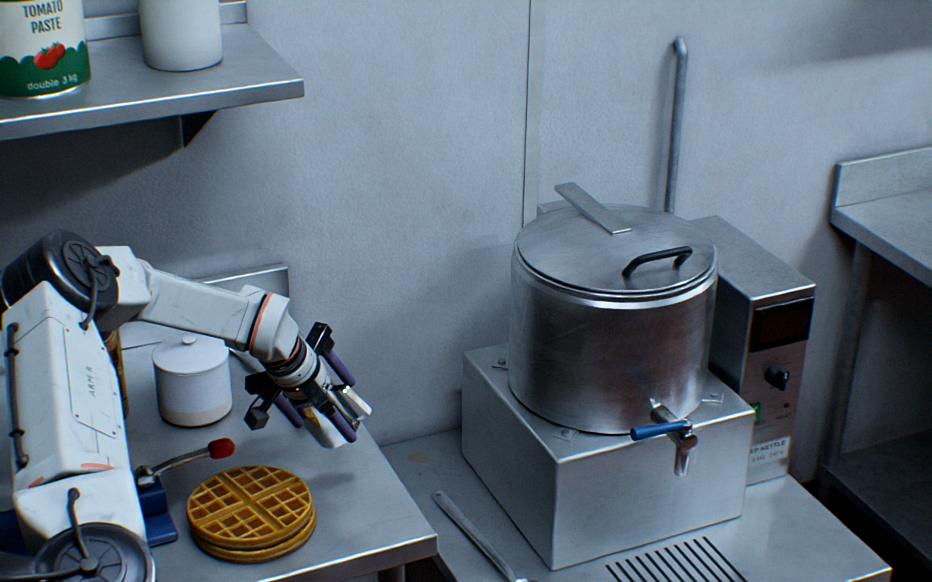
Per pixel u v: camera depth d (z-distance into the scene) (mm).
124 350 2377
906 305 3183
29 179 2203
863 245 2930
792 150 2831
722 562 2428
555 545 2375
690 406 2397
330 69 2330
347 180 2439
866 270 2956
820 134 2842
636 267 2222
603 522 2397
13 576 1155
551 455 2308
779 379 2492
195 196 2334
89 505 1234
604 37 2524
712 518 2509
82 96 1917
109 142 2229
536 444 2351
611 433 2352
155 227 2329
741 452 2461
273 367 1840
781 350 2495
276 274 2436
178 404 2144
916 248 2761
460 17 2386
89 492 1241
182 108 1932
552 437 2351
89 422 1308
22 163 2187
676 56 2608
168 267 2372
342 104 2369
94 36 2128
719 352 2540
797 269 2989
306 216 2438
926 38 2843
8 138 1851
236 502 1940
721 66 2661
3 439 2140
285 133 2349
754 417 2436
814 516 2545
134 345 2385
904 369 3281
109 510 1233
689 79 2644
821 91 2792
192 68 2009
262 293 1793
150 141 2257
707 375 2529
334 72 2336
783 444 2611
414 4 2340
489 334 2723
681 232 2382
